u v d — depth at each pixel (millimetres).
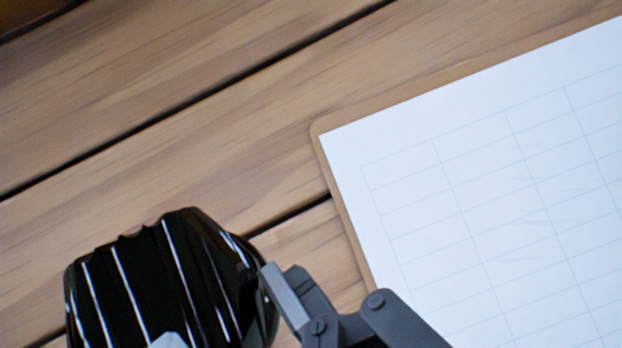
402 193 675
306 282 408
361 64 693
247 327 402
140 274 393
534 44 683
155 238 397
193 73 702
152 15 710
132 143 698
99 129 702
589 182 667
